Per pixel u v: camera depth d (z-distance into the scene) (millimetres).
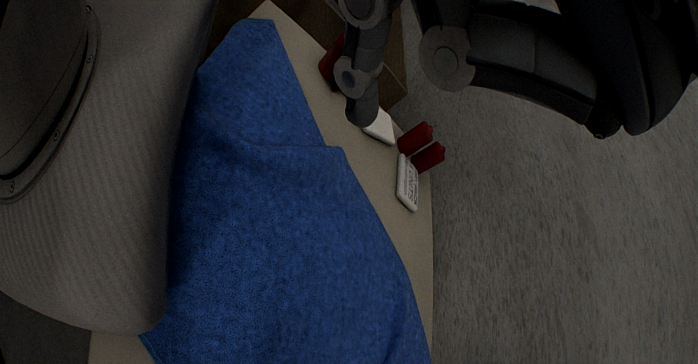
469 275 498
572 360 213
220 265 214
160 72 96
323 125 401
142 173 82
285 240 283
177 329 157
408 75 1116
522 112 515
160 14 93
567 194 346
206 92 248
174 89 112
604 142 275
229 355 188
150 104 89
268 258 259
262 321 228
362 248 378
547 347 272
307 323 268
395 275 419
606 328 172
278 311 247
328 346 277
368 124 97
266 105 318
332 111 430
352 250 361
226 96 271
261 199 274
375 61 74
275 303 247
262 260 253
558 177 377
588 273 251
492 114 609
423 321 451
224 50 278
